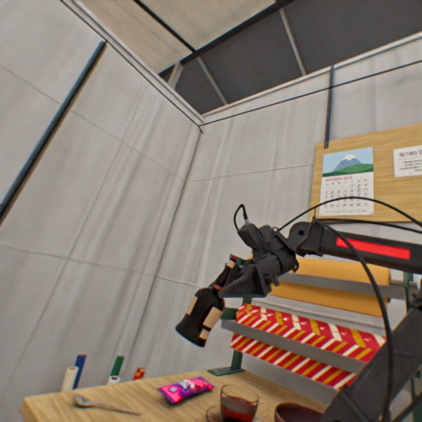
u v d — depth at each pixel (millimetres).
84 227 1378
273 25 2639
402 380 367
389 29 2314
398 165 1094
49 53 1310
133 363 1508
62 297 1269
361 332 709
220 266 1438
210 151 2013
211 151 2005
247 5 2520
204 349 1267
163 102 1889
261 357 802
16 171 1165
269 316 858
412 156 1077
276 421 516
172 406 582
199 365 1245
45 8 1311
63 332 1260
